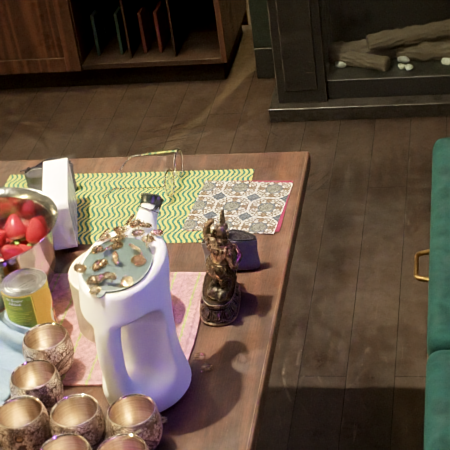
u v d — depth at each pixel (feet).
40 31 14.406
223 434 5.656
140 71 14.724
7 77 15.061
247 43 15.423
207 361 6.129
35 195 6.906
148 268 5.470
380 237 11.317
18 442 5.551
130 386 5.658
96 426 5.539
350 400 9.449
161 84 14.715
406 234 11.305
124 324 5.447
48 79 14.985
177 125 13.749
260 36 14.225
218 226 6.209
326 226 11.590
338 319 10.339
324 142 12.988
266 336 6.242
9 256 6.658
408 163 12.397
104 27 14.945
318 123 13.369
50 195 7.070
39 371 5.982
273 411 9.452
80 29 14.556
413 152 12.573
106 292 5.427
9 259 6.362
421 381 9.533
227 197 7.444
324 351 9.998
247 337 6.255
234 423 5.711
